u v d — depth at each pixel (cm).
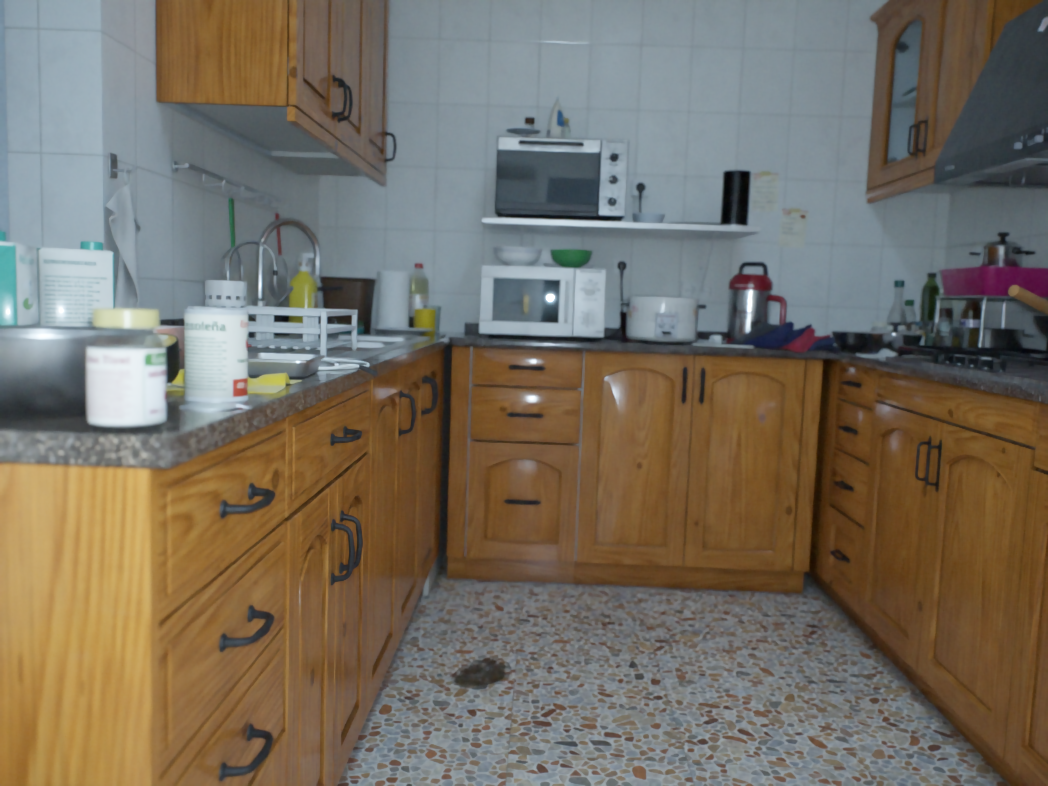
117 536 82.9
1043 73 210.3
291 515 132.3
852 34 353.2
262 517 116.2
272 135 258.8
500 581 333.1
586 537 324.7
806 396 317.8
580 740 214.3
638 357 317.8
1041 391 178.3
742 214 325.2
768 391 318.3
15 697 84.6
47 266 120.0
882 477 265.9
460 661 258.3
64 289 121.5
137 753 84.9
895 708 237.9
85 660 84.1
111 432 83.3
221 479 100.8
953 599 217.8
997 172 229.8
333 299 342.5
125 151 197.8
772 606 316.0
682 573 331.8
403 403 229.3
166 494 86.9
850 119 356.4
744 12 353.3
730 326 337.9
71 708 84.6
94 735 84.8
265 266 298.3
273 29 209.4
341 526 155.3
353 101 272.7
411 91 359.3
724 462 321.2
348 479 167.3
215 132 249.9
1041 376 201.2
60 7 185.1
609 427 320.9
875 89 352.0
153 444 81.9
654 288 364.7
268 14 209.1
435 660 258.4
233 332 109.1
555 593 321.6
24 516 82.9
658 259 363.6
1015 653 188.2
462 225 364.1
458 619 292.1
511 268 322.7
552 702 234.0
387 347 233.6
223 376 108.9
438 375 302.4
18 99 187.1
